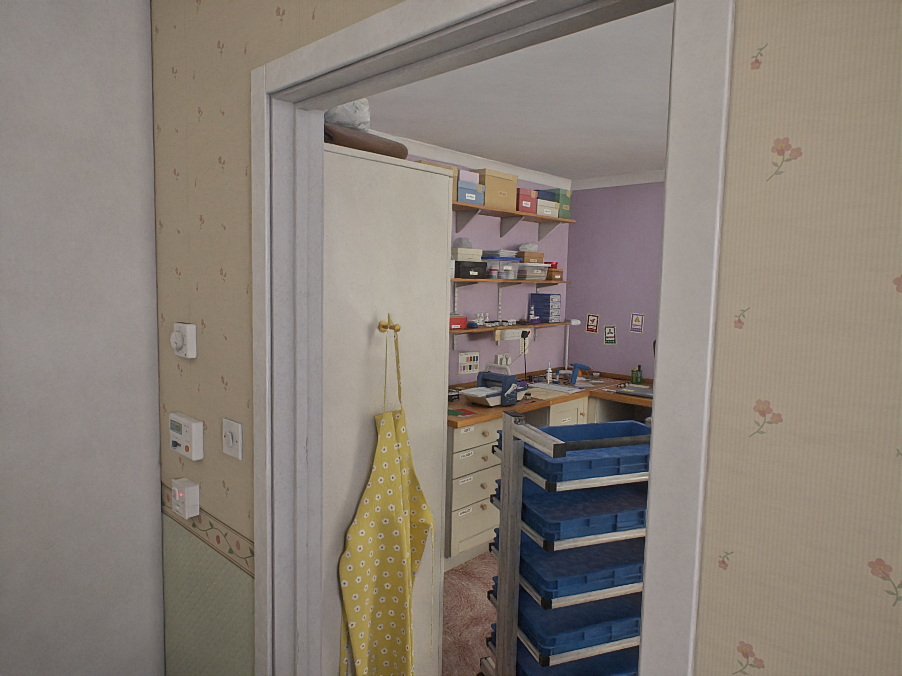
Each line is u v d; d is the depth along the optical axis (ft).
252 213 4.159
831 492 1.853
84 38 4.954
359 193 5.157
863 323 1.774
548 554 6.957
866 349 1.772
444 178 5.896
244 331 4.417
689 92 2.048
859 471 1.799
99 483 5.302
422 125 10.515
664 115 9.551
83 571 5.263
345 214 5.068
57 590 5.127
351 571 5.191
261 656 4.389
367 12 3.271
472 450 10.859
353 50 3.300
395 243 5.499
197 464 5.112
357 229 5.172
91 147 5.053
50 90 4.811
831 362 1.836
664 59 7.160
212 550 4.988
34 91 4.735
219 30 4.455
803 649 1.929
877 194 1.735
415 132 11.033
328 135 5.286
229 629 4.840
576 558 6.873
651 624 2.242
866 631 1.807
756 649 2.029
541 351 15.622
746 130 1.971
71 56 4.898
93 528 5.295
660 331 2.162
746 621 2.048
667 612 2.196
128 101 5.232
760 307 1.968
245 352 4.423
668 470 2.167
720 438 2.078
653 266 14.501
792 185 1.885
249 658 4.621
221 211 4.576
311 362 4.371
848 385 1.808
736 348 2.026
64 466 5.092
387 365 5.544
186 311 5.113
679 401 2.126
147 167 5.387
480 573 10.865
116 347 5.316
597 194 15.448
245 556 4.583
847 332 1.803
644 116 9.634
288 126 4.087
